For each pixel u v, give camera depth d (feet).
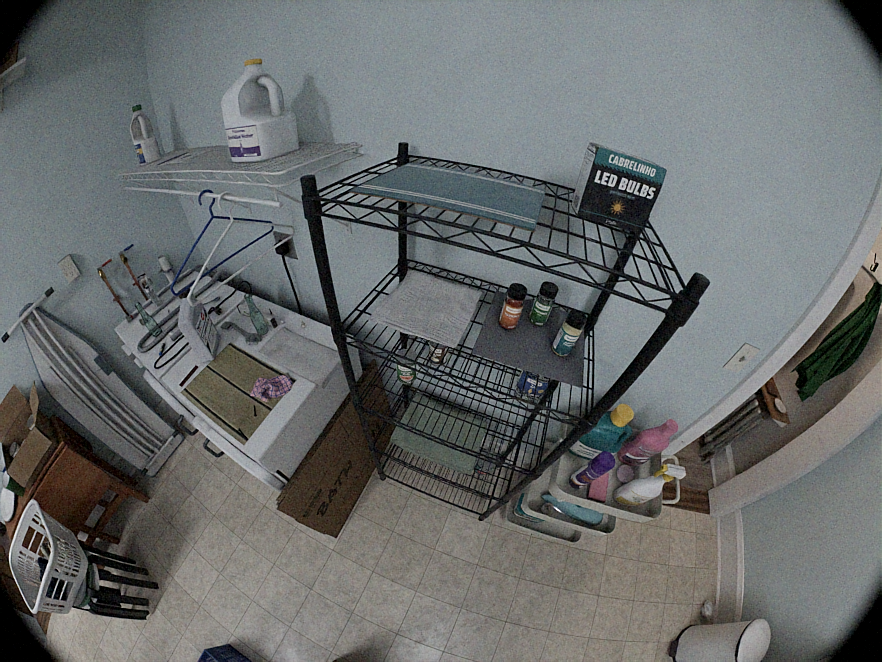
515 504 4.288
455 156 2.105
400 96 1.904
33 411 1.558
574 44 1.279
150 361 2.819
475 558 3.873
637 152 1.571
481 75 1.627
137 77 2.116
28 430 1.557
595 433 2.656
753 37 0.664
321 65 1.868
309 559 3.585
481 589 3.505
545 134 1.755
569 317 1.827
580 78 1.415
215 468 4.350
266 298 4.660
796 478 2.478
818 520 1.652
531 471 2.403
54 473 1.645
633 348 2.586
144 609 2.034
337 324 2.010
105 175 2.414
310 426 3.027
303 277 3.843
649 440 2.571
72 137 1.621
